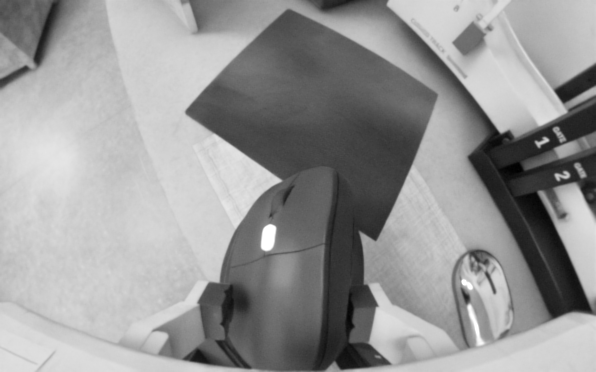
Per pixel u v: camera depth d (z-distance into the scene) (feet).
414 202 0.655
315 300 0.212
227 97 0.736
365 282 0.577
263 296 0.254
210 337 0.243
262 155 0.675
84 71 3.570
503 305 0.474
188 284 2.611
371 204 0.643
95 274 2.531
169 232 2.804
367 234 0.616
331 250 0.237
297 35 0.839
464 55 0.591
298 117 0.720
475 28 0.531
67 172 2.954
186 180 0.649
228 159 0.672
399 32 0.894
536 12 0.682
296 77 0.771
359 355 0.420
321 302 0.206
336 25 0.877
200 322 0.237
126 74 0.761
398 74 0.806
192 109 0.717
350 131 0.714
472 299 0.501
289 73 0.776
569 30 0.590
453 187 0.679
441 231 0.628
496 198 0.644
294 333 0.218
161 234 2.788
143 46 0.806
